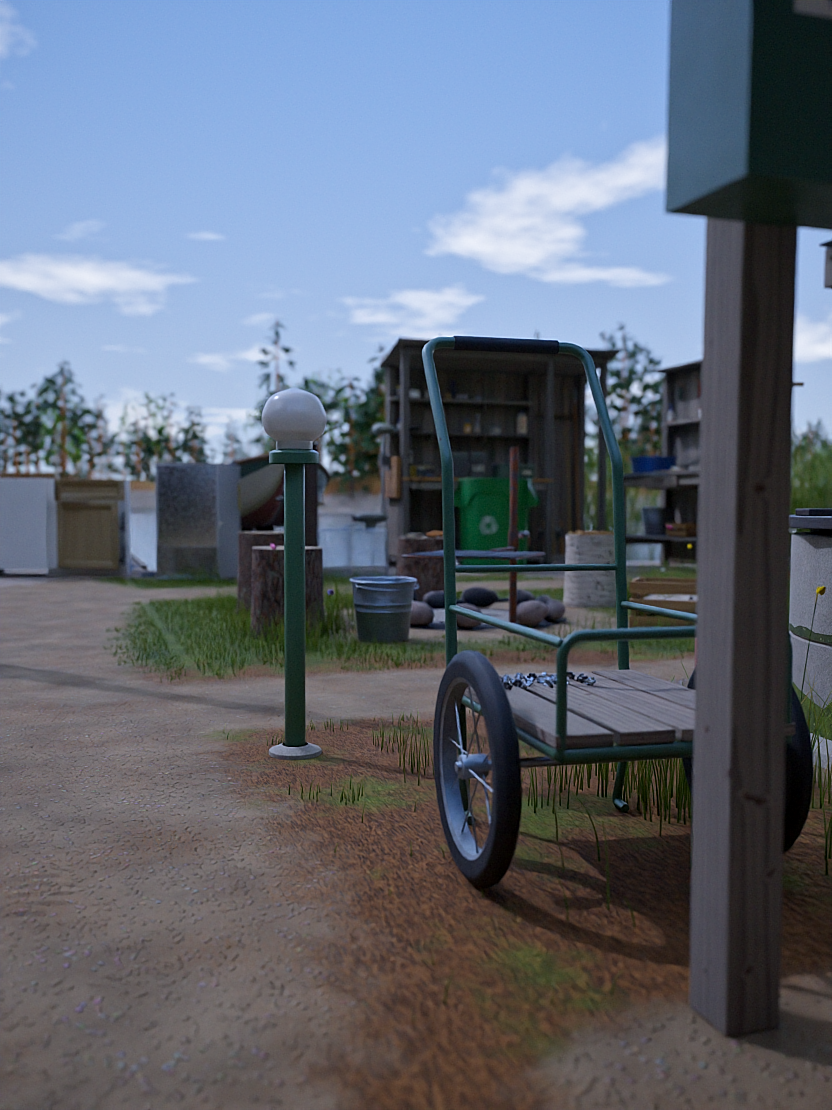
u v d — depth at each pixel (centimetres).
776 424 106.5
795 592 248.1
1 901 145.2
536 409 960.4
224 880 153.1
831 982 121.8
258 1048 106.3
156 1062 103.7
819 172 90.9
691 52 95.9
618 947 130.7
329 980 121.3
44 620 487.6
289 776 211.1
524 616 458.9
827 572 231.5
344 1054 105.2
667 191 99.9
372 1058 104.5
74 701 289.9
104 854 164.3
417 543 584.0
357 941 132.0
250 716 270.1
